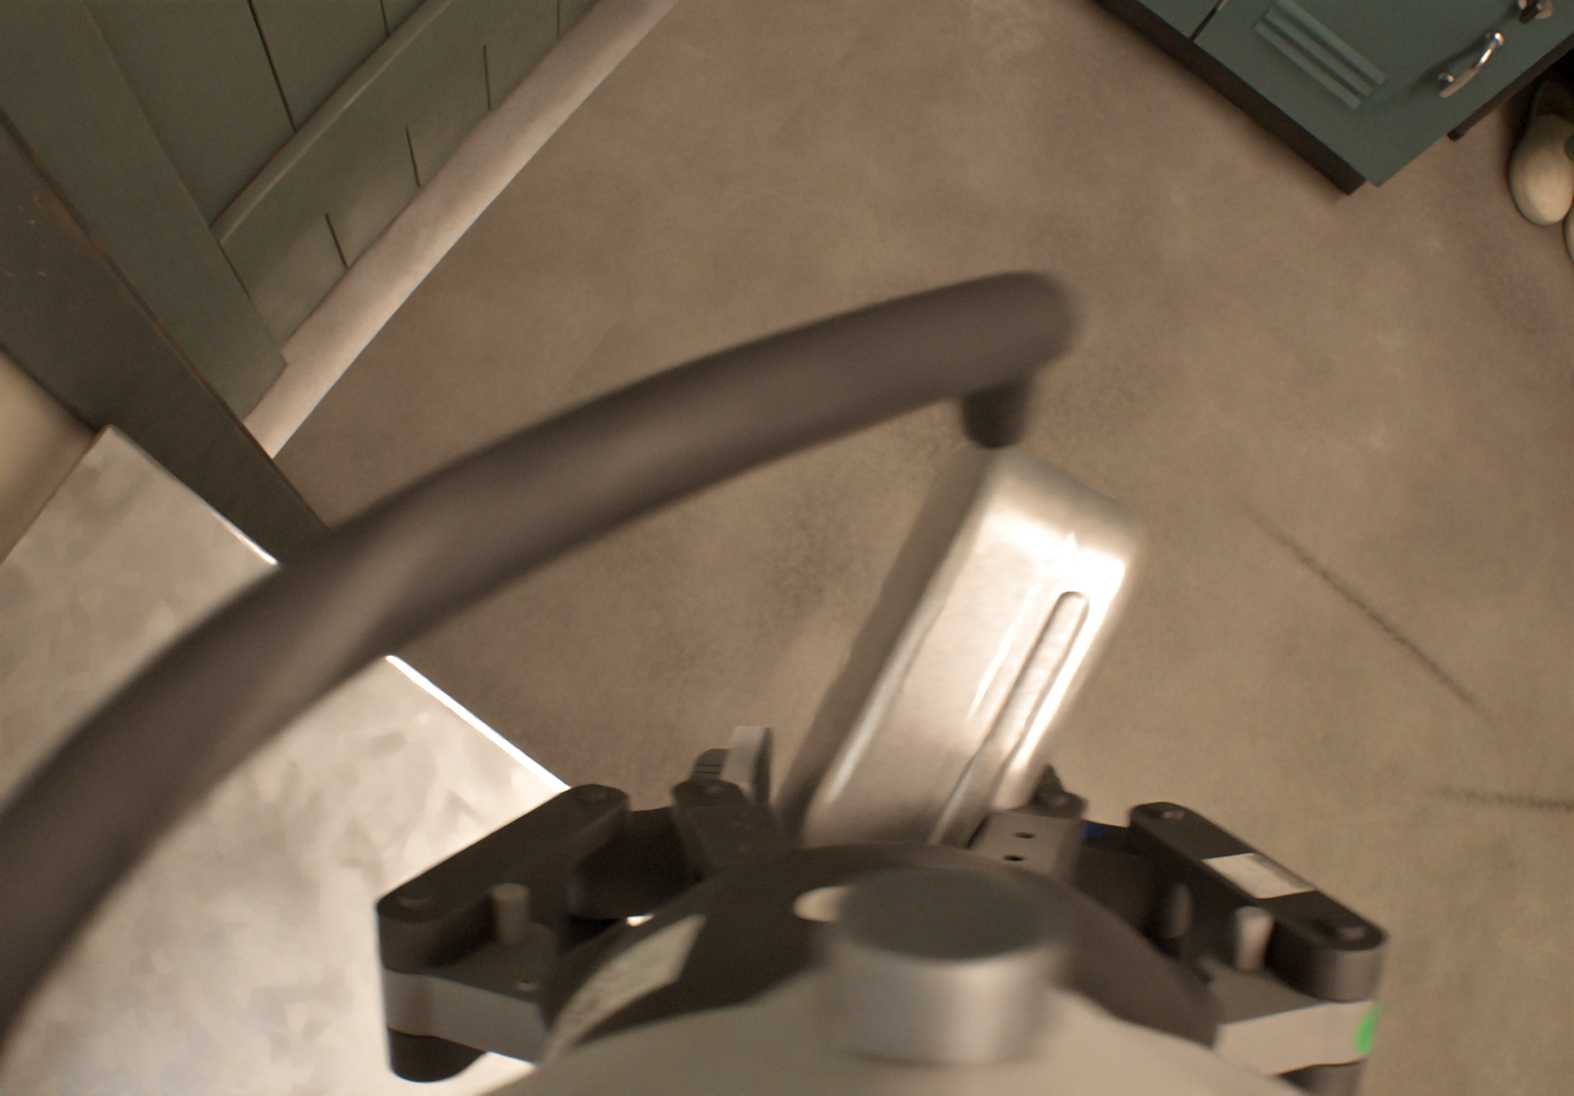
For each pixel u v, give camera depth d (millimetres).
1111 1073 62
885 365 65
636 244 1483
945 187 1561
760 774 230
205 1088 476
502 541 54
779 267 1505
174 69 874
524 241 1463
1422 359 1627
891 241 1534
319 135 1108
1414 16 1289
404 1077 167
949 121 1582
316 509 1365
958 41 1609
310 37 1017
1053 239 1570
